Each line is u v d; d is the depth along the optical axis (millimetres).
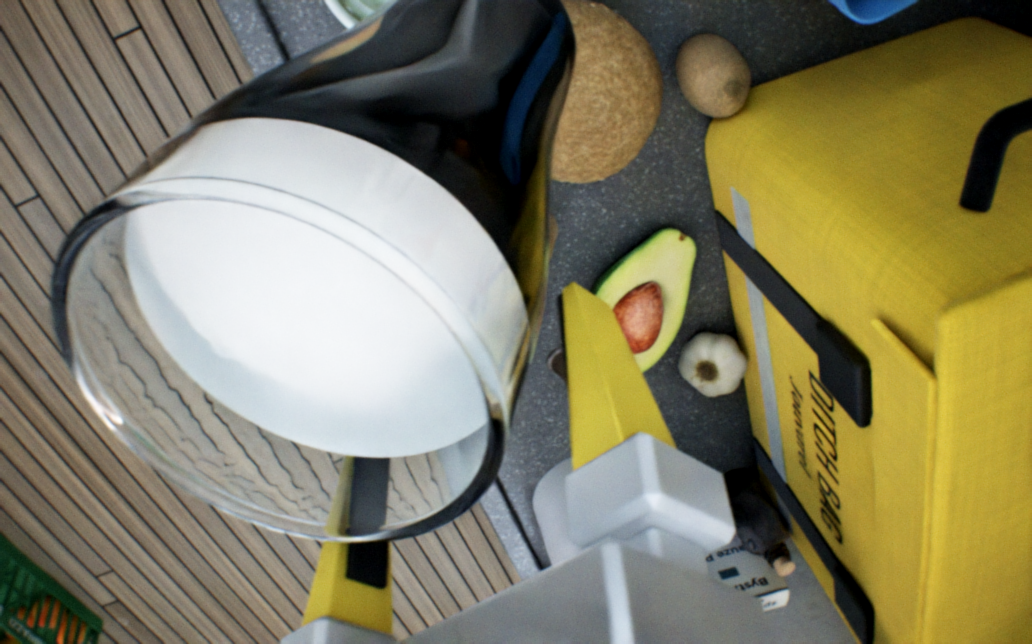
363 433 169
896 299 357
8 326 1467
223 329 158
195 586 1906
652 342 549
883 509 427
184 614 1948
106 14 1235
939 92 452
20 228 1379
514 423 631
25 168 1328
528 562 695
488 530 2006
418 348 151
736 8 497
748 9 498
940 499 367
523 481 665
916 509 384
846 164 419
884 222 377
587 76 445
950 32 511
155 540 1807
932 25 529
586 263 570
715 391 611
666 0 485
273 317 154
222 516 1810
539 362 606
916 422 353
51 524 1724
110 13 1236
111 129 1330
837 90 487
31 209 1366
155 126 1344
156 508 1760
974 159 350
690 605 100
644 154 536
